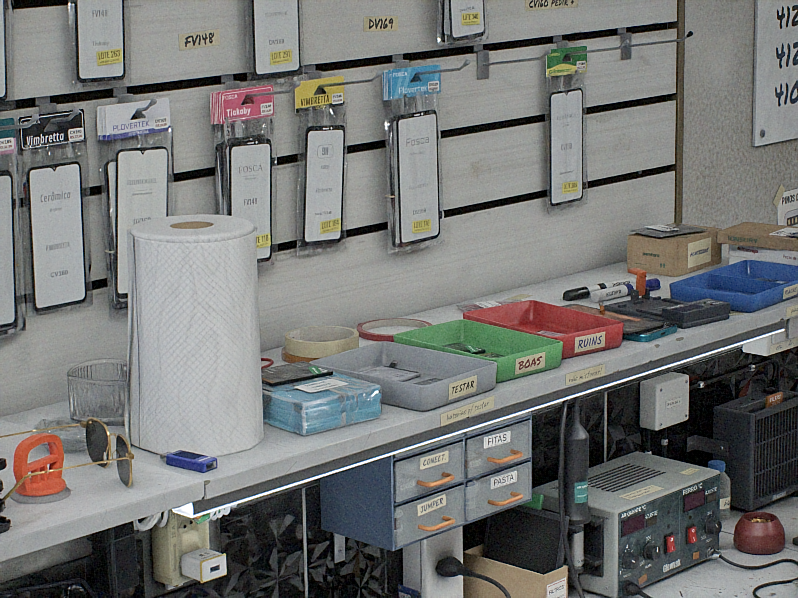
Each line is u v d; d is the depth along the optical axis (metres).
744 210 3.135
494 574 2.699
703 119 3.025
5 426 2.103
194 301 1.957
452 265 2.637
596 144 2.819
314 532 2.538
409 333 2.373
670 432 3.062
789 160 3.207
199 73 2.285
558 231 2.785
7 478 1.927
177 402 1.982
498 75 2.652
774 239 2.755
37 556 2.238
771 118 3.143
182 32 2.259
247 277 1.988
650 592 2.768
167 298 1.961
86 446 1.981
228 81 2.321
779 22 3.123
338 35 2.433
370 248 2.523
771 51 3.118
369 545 2.613
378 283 2.542
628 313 2.555
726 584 2.793
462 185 2.630
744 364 3.181
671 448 3.071
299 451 2.009
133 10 2.206
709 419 3.133
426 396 2.133
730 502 3.082
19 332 2.155
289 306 2.436
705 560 2.888
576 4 2.746
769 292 2.587
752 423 3.032
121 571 2.271
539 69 2.710
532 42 2.719
